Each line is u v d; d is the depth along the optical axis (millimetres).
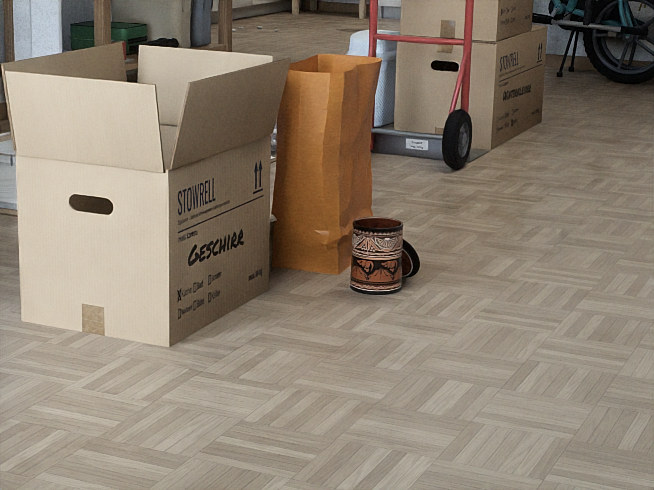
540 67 4732
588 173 3996
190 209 2443
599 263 3047
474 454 2013
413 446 2036
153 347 2434
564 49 6263
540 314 2675
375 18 4096
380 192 3686
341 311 2663
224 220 2570
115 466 1942
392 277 2772
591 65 6217
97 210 2744
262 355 2407
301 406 2179
